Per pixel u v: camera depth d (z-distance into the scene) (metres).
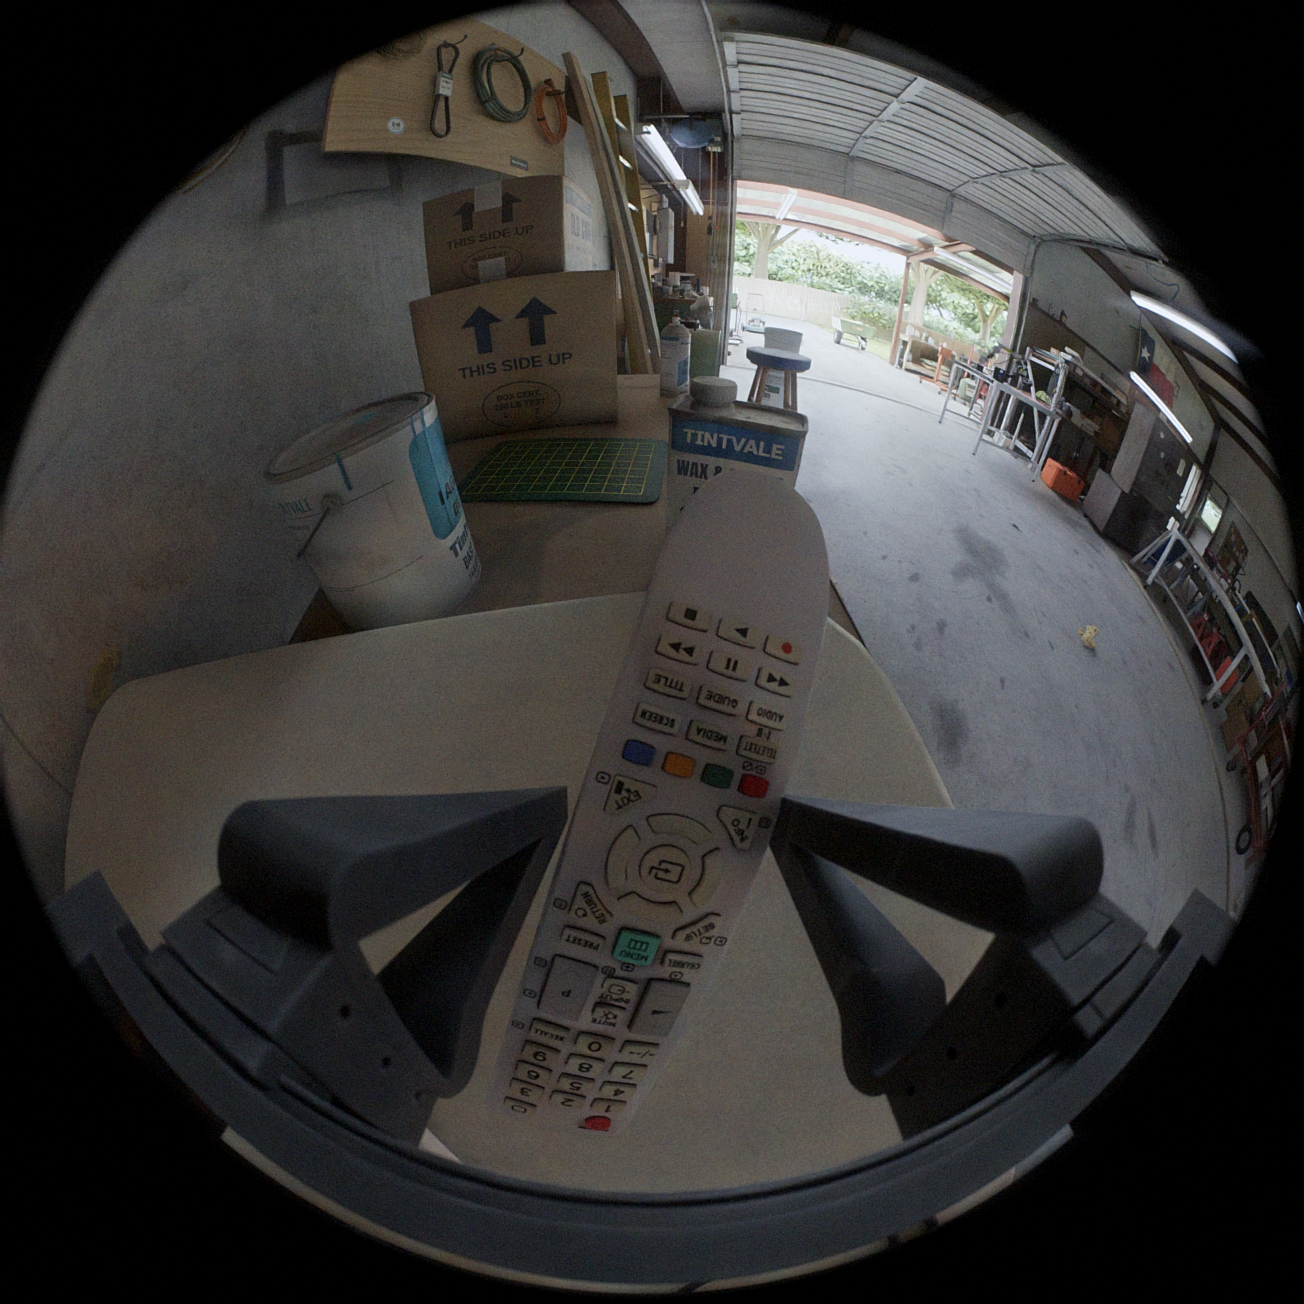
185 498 0.369
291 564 0.684
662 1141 0.079
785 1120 0.082
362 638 0.261
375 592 0.302
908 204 1.825
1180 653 1.258
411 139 0.236
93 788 0.113
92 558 0.181
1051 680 1.188
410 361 0.858
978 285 4.385
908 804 0.185
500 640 0.261
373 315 0.650
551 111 0.466
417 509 0.288
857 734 0.216
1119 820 0.719
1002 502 2.276
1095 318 1.569
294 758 0.194
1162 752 0.825
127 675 0.287
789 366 1.841
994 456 3.098
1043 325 2.177
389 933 0.138
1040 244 1.200
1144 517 1.802
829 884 0.068
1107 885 0.580
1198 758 0.682
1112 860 0.632
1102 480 2.094
